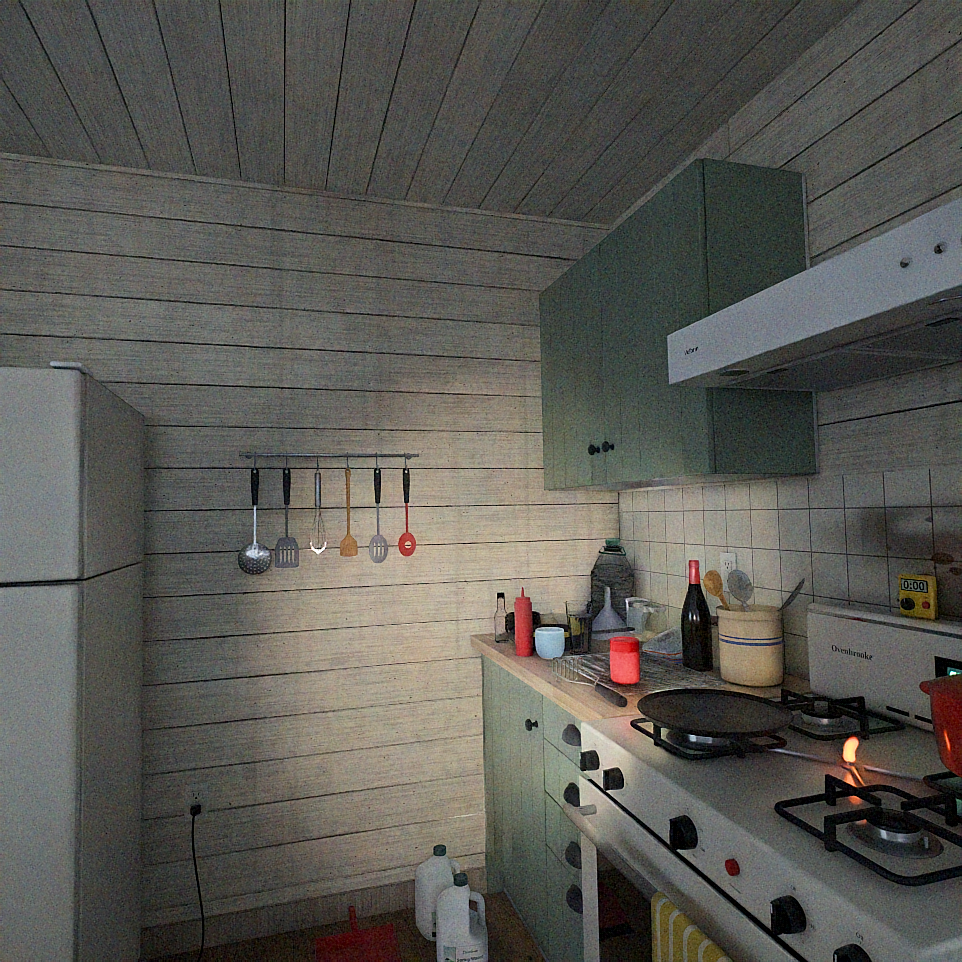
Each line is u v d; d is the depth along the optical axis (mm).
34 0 1448
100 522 1562
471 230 2472
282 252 2267
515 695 2033
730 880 904
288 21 1524
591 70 1715
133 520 1909
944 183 1316
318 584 2237
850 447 1534
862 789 970
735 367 1297
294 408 2249
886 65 1439
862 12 1498
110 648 1649
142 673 2024
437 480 2378
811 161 1643
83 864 1419
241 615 2161
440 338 2413
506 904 2259
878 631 1348
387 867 2248
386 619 2296
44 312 2048
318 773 2201
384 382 2344
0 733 1326
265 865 2137
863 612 1392
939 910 701
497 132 1985
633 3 1491
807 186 1656
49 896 1334
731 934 894
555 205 2465
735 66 1711
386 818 2256
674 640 1975
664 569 2268
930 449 1345
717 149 1997
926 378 1353
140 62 1651
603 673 1713
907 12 1391
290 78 1722
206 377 2173
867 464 1490
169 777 2072
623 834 1176
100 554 1561
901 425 1408
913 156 1380
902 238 916
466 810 2338
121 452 1769
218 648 2135
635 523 2453
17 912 1317
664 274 1699
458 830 2325
